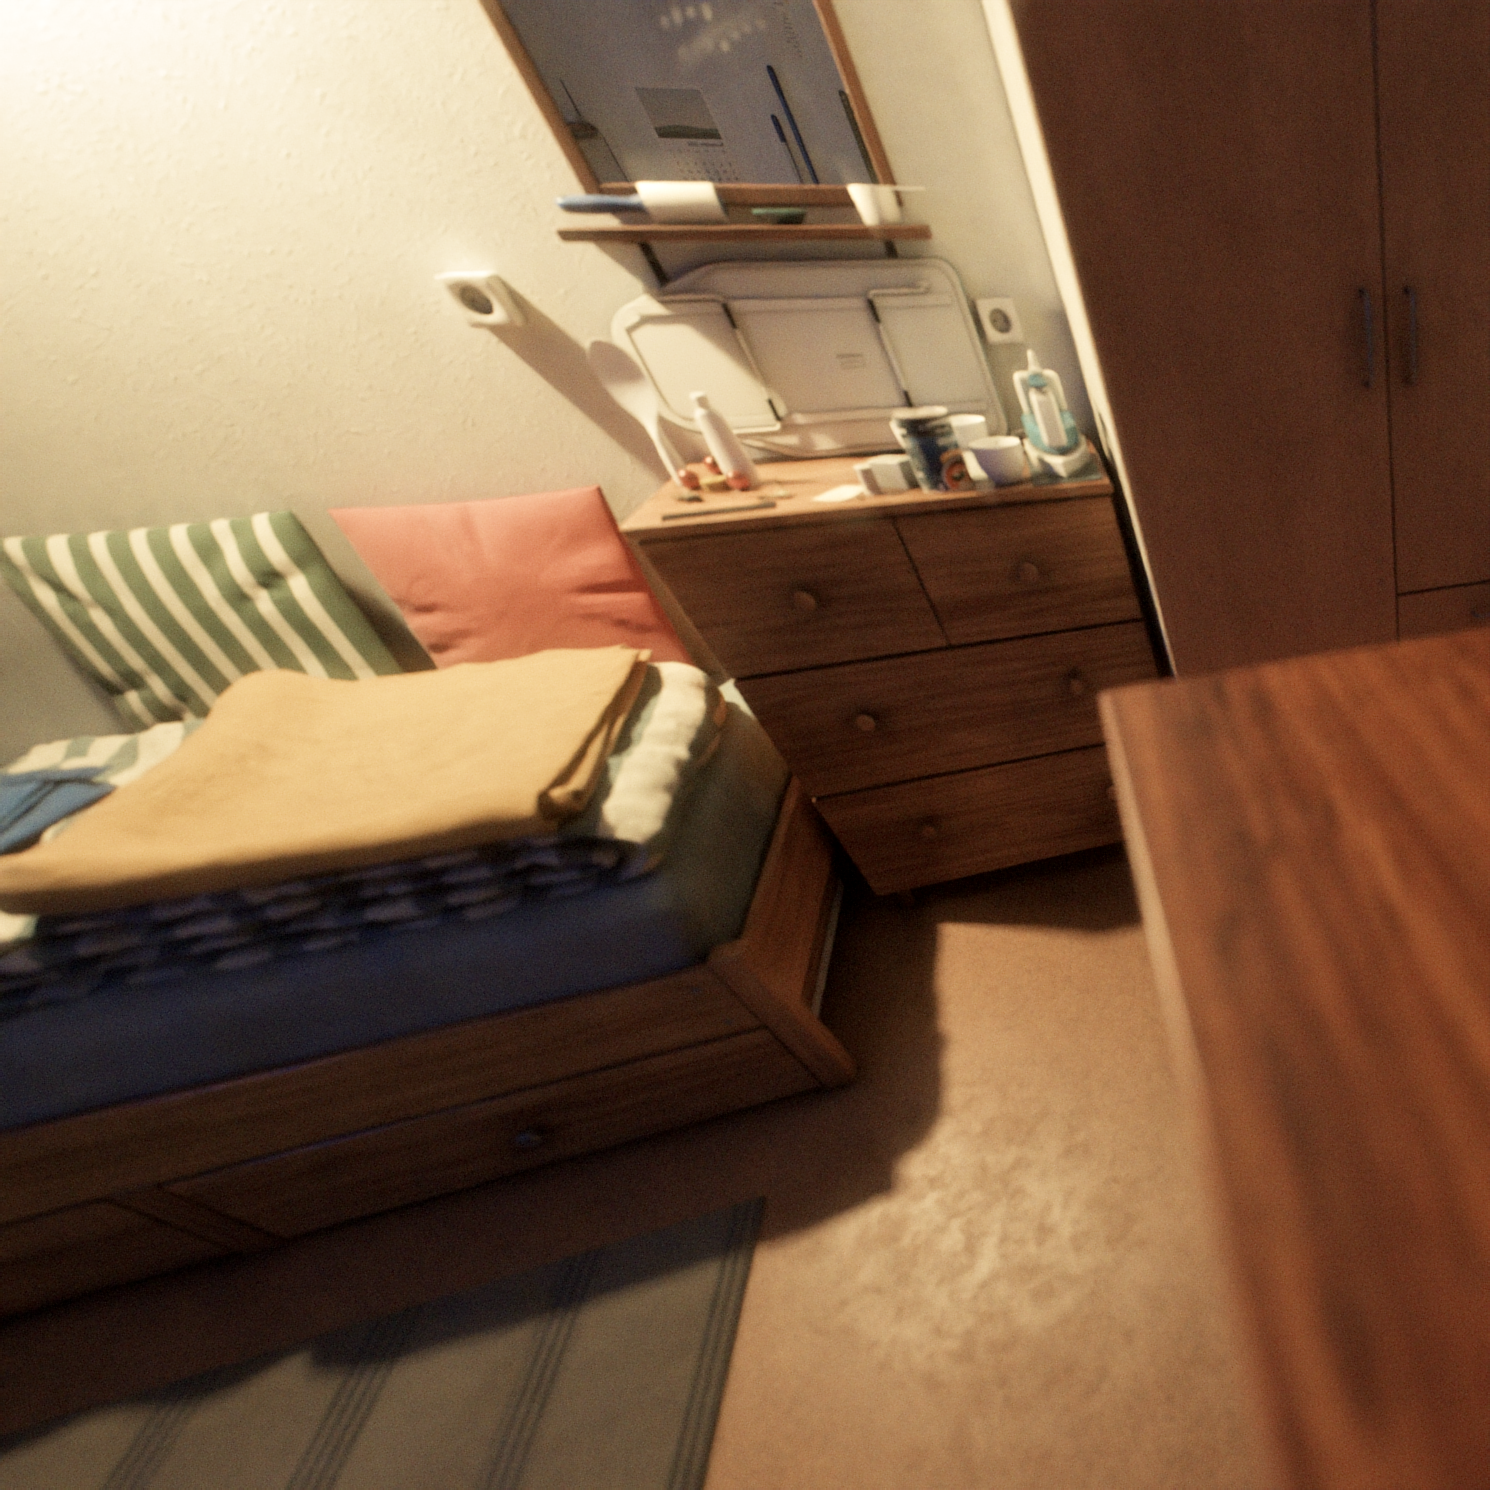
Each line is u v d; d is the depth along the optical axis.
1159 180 1.124
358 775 1.134
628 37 1.191
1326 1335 0.292
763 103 1.279
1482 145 1.243
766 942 1.328
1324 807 0.546
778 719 1.472
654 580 1.610
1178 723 0.633
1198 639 1.565
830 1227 1.275
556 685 1.315
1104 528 1.482
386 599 1.478
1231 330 1.268
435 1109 1.207
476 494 1.437
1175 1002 0.413
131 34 1.049
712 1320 1.163
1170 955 0.438
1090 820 1.859
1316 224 1.224
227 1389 1.094
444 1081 1.186
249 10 1.070
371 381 1.309
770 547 1.308
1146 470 1.346
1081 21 1.003
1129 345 1.229
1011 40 1.027
